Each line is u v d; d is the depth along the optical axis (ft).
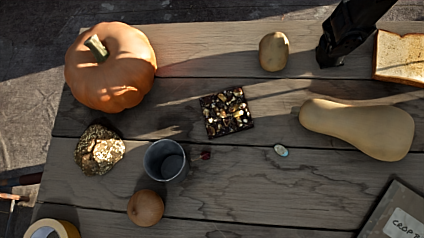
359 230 1.878
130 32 2.198
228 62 2.453
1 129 5.769
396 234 1.802
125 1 6.294
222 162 2.194
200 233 2.058
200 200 2.131
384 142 1.772
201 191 2.151
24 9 6.779
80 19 6.348
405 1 5.222
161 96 2.451
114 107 2.236
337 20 1.962
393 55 2.168
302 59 2.354
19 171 5.392
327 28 2.153
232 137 2.242
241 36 2.513
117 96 2.129
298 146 2.147
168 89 2.461
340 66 2.283
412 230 1.793
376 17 1.778
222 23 2.588
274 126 2.216
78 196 2.291
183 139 2.300
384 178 1.971
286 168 2.105
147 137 2.355
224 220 2.066
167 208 2.151
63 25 6.380
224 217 2.067
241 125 2.223
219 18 5.742
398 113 1.788
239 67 2.422
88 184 2.309
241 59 2.442
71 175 2.358
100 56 2.125
